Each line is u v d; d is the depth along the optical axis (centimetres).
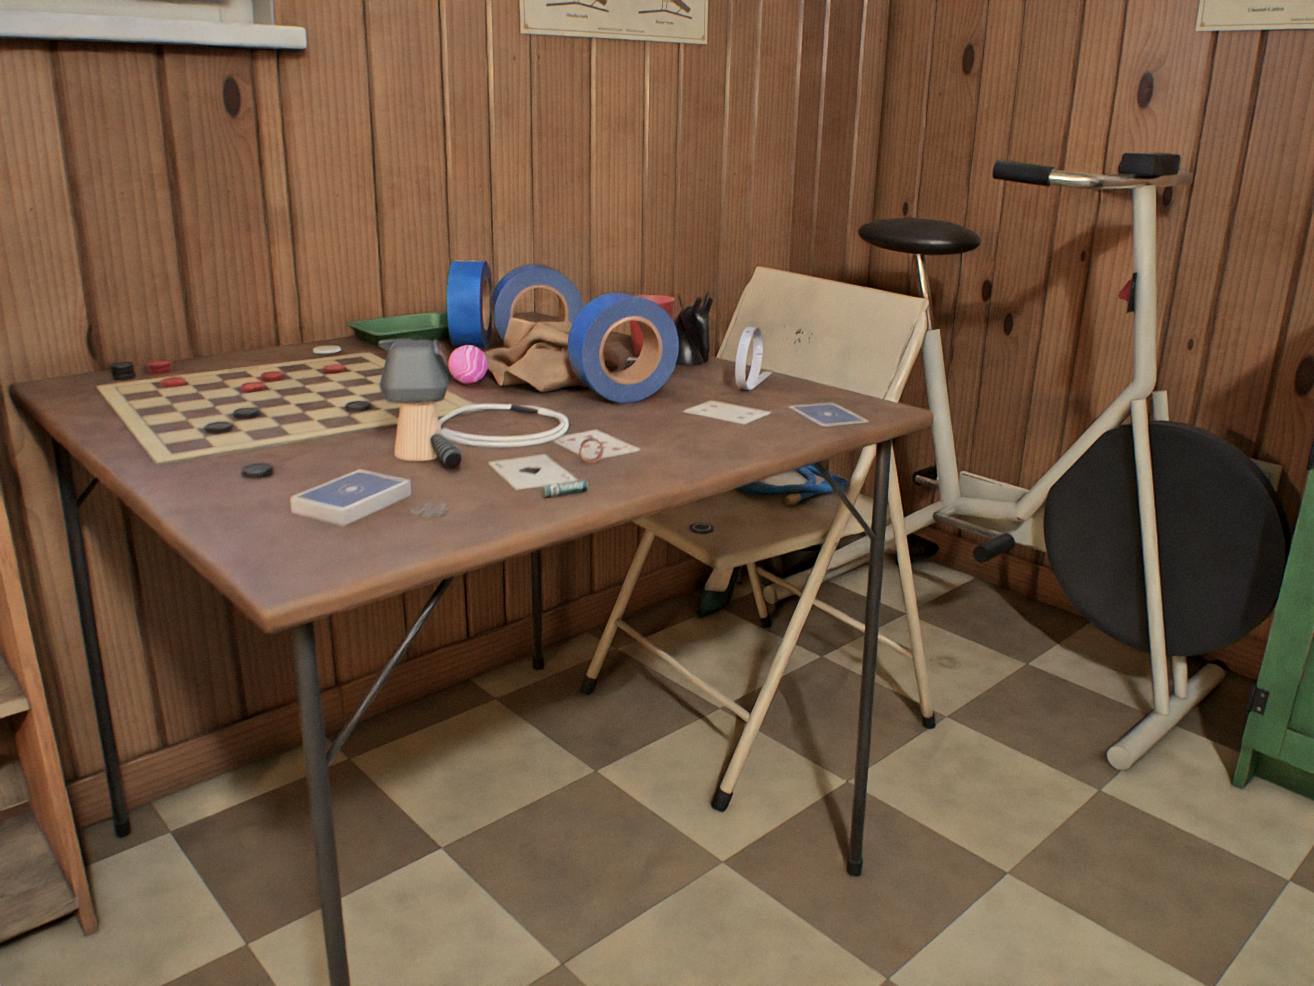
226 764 170.8
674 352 129.2
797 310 180.7
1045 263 222.9
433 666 195.3
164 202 142.5
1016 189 224.1
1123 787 172.8
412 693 193.6
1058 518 199.0
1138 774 176.3
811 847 157.4
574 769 175.3
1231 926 142.1
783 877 151.0
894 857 155.5
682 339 148.5
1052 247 221.6
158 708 161.8
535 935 139.1
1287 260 187.3
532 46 176.3
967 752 182.1
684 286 215.5
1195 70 191.9
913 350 159.8
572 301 149.6
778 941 139.0
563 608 214.6
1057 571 201.0
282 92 150.0
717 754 180.3
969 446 247.4
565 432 116.0
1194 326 202.3
